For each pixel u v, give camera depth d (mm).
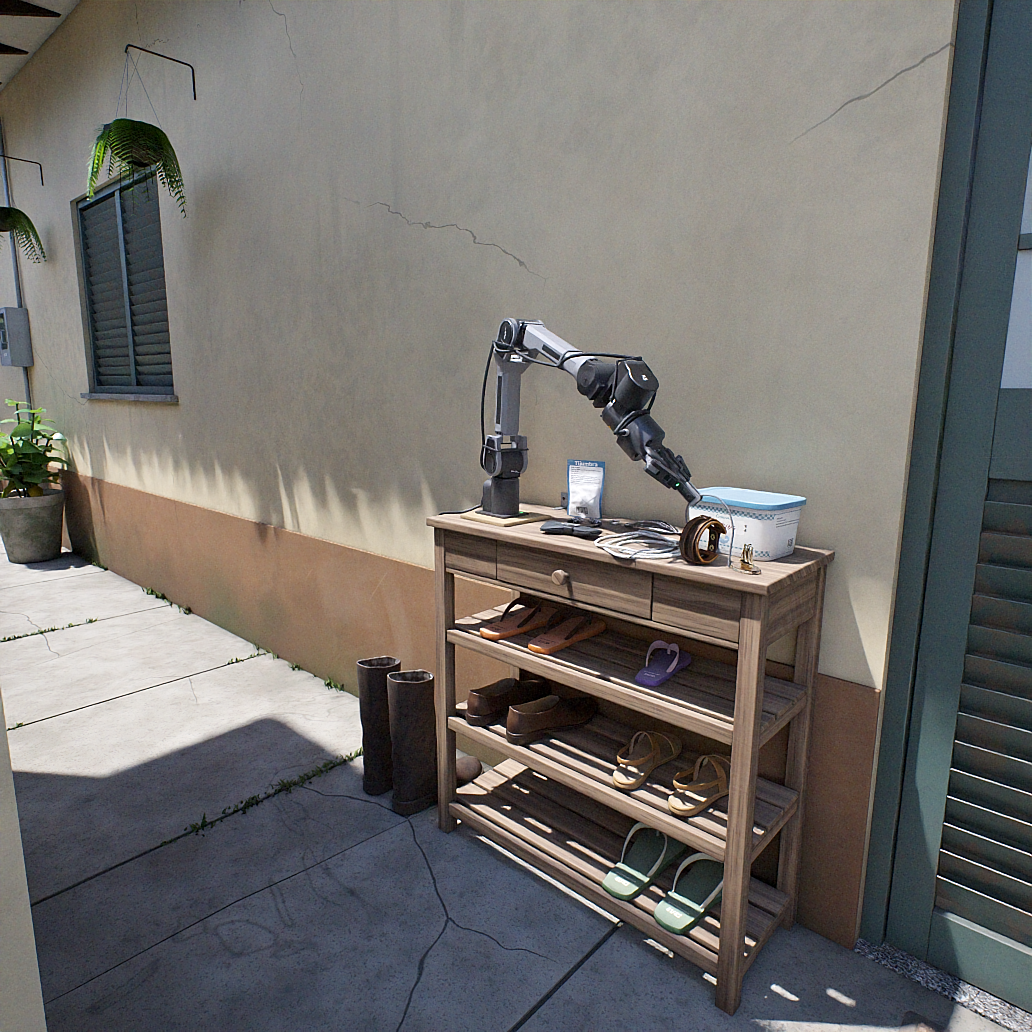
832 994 1273
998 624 1199
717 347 1411
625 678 1359
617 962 1341
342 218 2196
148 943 1383
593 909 1477
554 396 1711
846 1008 1244
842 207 1222
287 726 2262
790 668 1381
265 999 1257
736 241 1357
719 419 1428
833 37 1198
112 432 3846
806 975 1314
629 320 1541
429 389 2020
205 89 2674
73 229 3868
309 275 2360
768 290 1327
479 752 2057
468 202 1823
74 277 3942
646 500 1571
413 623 2195
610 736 1578
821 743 1358
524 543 1399
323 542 2493
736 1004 1232
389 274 2076
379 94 2004
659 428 1197
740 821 1164
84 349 3983
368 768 1873
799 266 1283
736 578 1101
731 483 1428
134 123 2508
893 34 1138
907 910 1346
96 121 3439
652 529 1431
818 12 1209
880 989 1284
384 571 2265
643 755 1469
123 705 2405
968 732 1247
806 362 1297
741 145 1327
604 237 1557
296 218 2369
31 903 1488
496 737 1569
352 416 2295
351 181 2142
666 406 1506
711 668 1409
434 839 1703
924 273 1151
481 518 1544
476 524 1520
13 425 5279
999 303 1127
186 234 2937
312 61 2197
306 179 2301
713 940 1287
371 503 2285
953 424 1192
